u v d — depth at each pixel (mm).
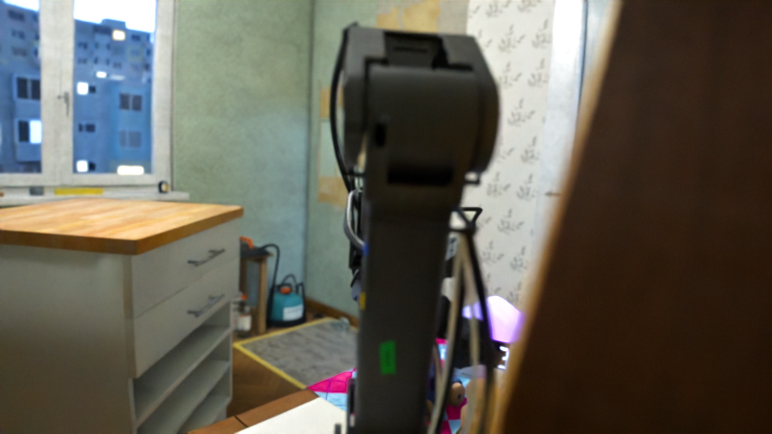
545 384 118
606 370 110
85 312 1113
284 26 3131
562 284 124
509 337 723
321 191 3334
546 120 1998
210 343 1707
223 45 2844
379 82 247
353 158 259
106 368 1131
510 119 2293
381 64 341
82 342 1124
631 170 123
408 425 338
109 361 1128
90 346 1124
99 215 1400
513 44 2260
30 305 1114
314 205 3398
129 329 1115
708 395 95
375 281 289
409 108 245
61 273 1101
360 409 331
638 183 121
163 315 1262
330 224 3286
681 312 105
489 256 2417
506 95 2300
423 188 261
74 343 1125
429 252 283
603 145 131
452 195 263
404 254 282
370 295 293
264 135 3131
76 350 1127
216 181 2930
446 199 264
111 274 1098
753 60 113
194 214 1544
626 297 113
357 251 485
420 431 344
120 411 1146
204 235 1509
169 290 1291
